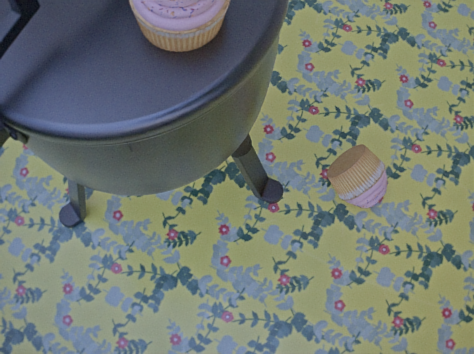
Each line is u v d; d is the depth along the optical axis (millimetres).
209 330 595
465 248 642
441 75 738
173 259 626
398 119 708
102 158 374
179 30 328
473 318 607
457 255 638
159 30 329
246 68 360
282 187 657
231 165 675
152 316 598
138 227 639
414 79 733
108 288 609
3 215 636
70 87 345
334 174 627
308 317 605
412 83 731
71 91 344
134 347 583
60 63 351
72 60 352
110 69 350
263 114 704
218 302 608
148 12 325
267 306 608
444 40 762
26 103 341
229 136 430
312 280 622
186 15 321
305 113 707
